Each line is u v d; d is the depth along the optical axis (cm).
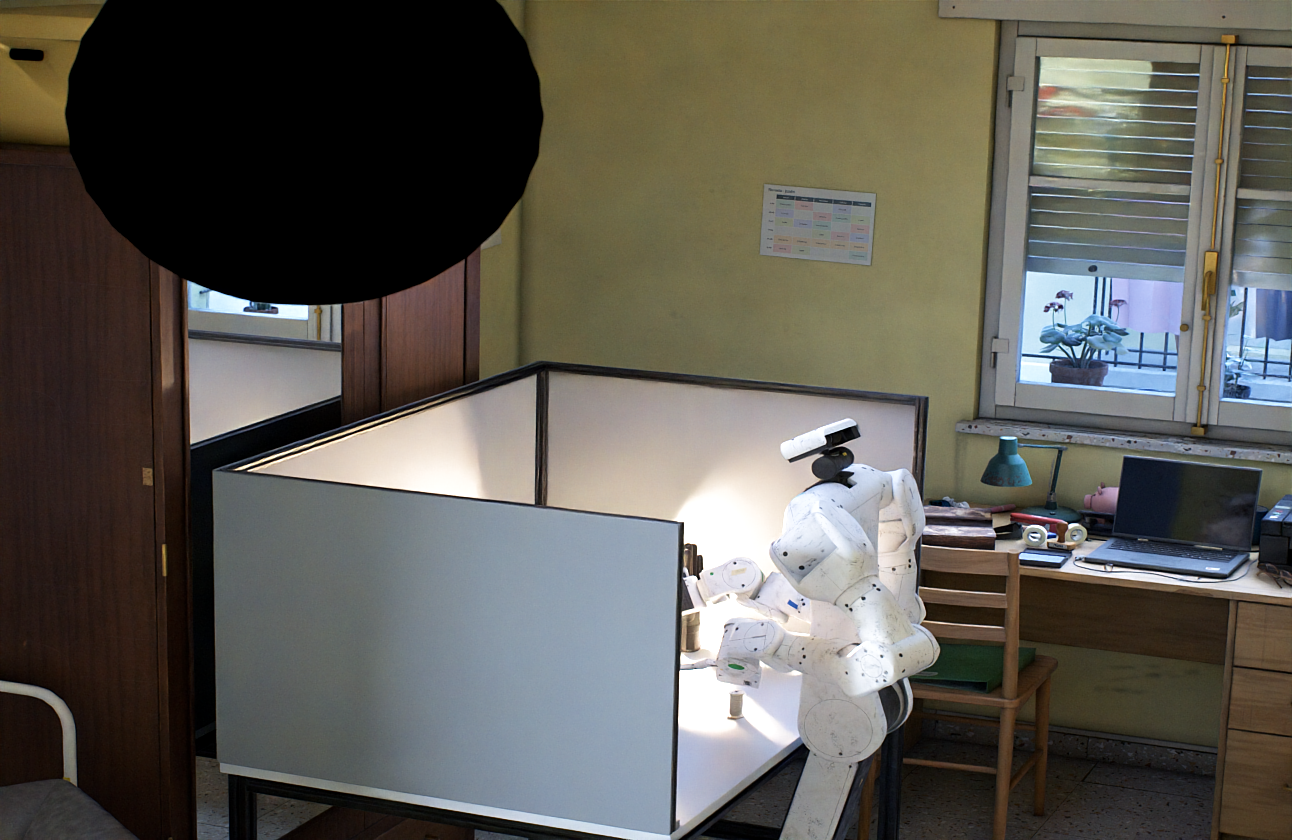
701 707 517.3
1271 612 603.6
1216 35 646.2
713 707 517.5
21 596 482.2
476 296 567.4
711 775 477.8
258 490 463.3
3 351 471.9
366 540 457.1
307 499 459.8
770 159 691.4
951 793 665.3
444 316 554.1
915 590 556.5
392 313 533.3
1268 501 661.9
